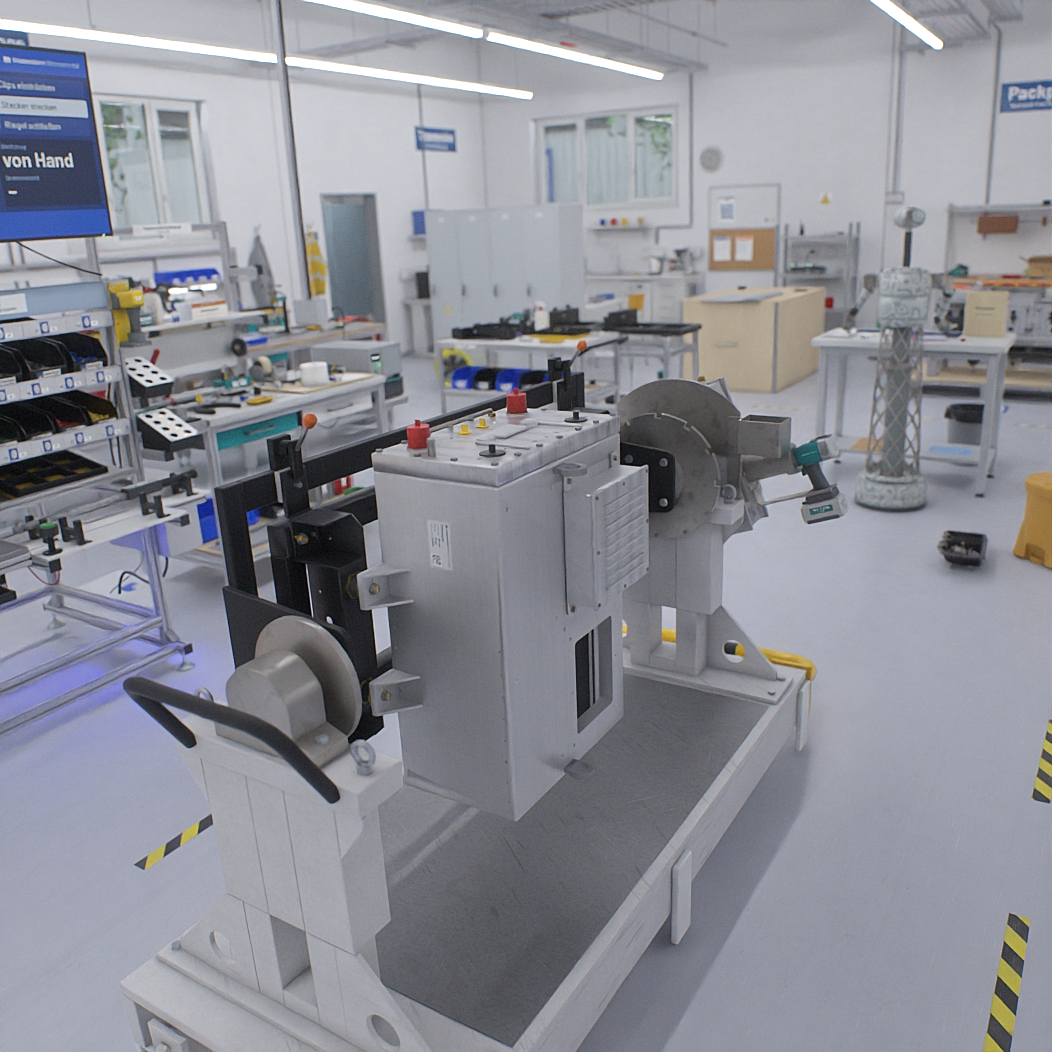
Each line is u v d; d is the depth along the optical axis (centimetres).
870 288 523.3
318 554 179.9
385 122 1160.9
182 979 185.7
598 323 785.4
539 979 182.3
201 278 925.1
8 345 342.1
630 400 292.5
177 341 472.4
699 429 283.1
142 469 362.8
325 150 1082.8
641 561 194.2
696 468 272.1
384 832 229.5
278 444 178.9
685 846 223.2
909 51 988.4
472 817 233.9
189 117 937.0
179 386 700.9
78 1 808.1
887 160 1065.7
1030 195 1000.0
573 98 1244.0
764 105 1119.2
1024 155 991.9
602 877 210.2
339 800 147.2
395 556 174.8
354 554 179.0
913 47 979.1
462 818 233.7
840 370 623.5
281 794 155.9
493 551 162.1
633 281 1211.6
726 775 246.6
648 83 1185.3
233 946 179.6
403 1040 158.4
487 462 160.1
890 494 531.0
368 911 160.6
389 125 1167.8
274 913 168.1
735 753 256.5
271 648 165.0
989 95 992.7
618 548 184.1
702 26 1129.7
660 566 291.7
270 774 155.1
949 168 1034.2
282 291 1057.1
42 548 308.8
